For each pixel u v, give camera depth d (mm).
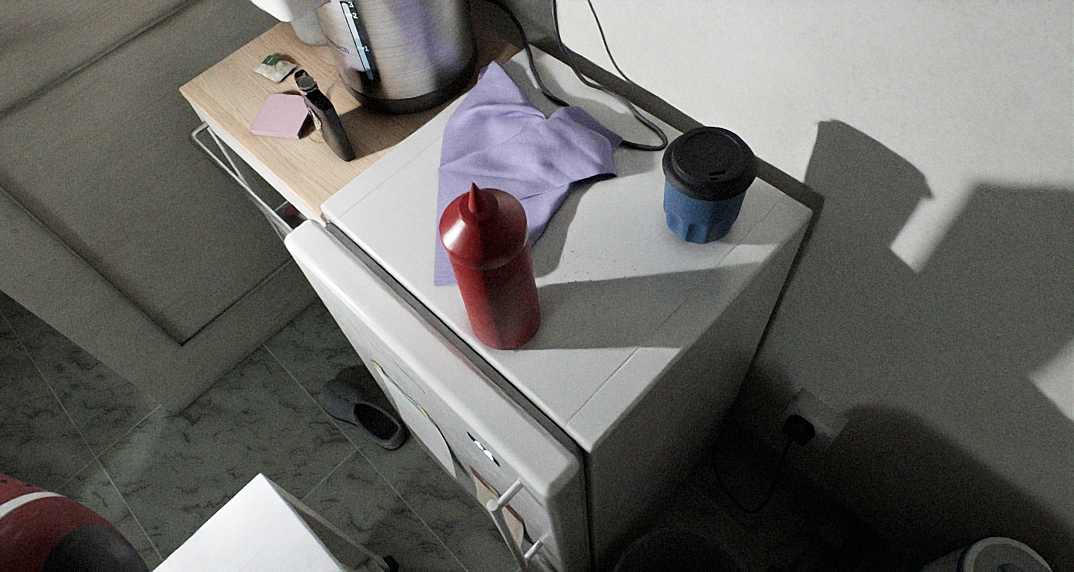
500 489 934
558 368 753
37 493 571
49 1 1001
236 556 865
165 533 1549
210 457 1633
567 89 973
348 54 954
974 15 587
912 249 806
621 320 775
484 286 656
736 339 941
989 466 962
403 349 790
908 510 1198
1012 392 840
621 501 1020
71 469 1653
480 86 990
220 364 1698
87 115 1131
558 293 802
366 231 877
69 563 518
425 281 829
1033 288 722
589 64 1024
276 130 1030
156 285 1424
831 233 887
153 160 1261
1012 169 653
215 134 1192
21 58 1017
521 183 888
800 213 826
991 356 826
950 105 656
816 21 701
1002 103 619
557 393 738
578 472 713
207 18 1183
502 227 616
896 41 653
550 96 961
